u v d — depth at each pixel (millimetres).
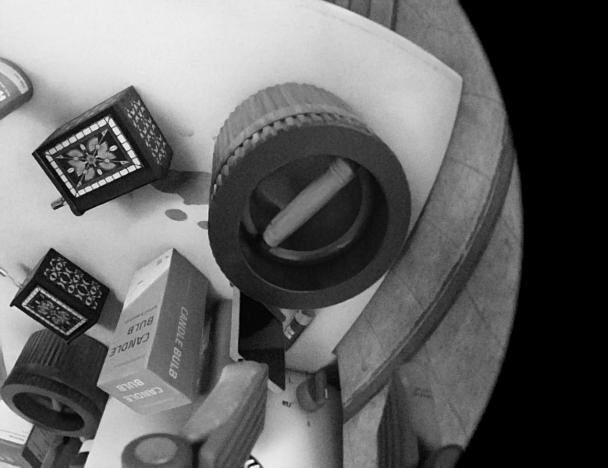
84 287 317
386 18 236
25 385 334
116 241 298
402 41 139
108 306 346
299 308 184
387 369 196
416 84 148
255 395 84
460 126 139
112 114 196
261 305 219
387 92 162
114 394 225
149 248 292
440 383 125
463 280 131
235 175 155
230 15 177
